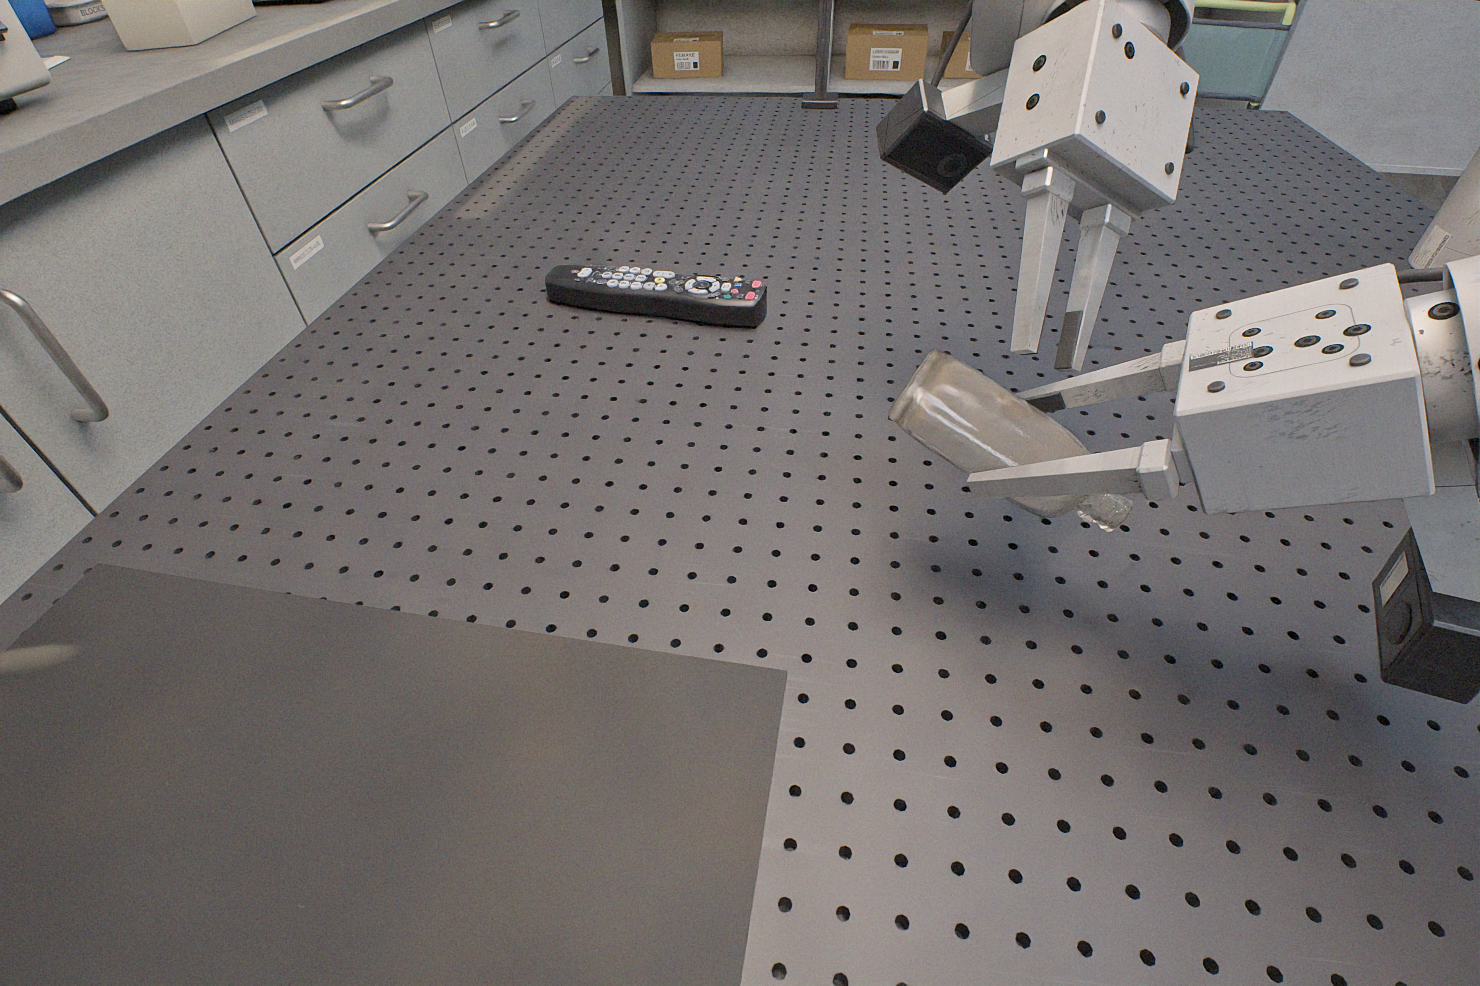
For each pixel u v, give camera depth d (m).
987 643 0.399
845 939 0.289
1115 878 0.302
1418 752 0.337
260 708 0.370
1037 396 0.380
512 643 0.397
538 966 0.281
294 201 0.862
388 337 0.657
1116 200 0.370
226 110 0.750
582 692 0.373
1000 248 0.760
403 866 0.311
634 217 0.848
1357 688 0.364
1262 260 0.730
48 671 0.390
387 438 0.545
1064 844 0.313
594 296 0.666
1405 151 2.215
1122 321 0.642
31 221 0.567
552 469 0.512
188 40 0.805
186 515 0.487
